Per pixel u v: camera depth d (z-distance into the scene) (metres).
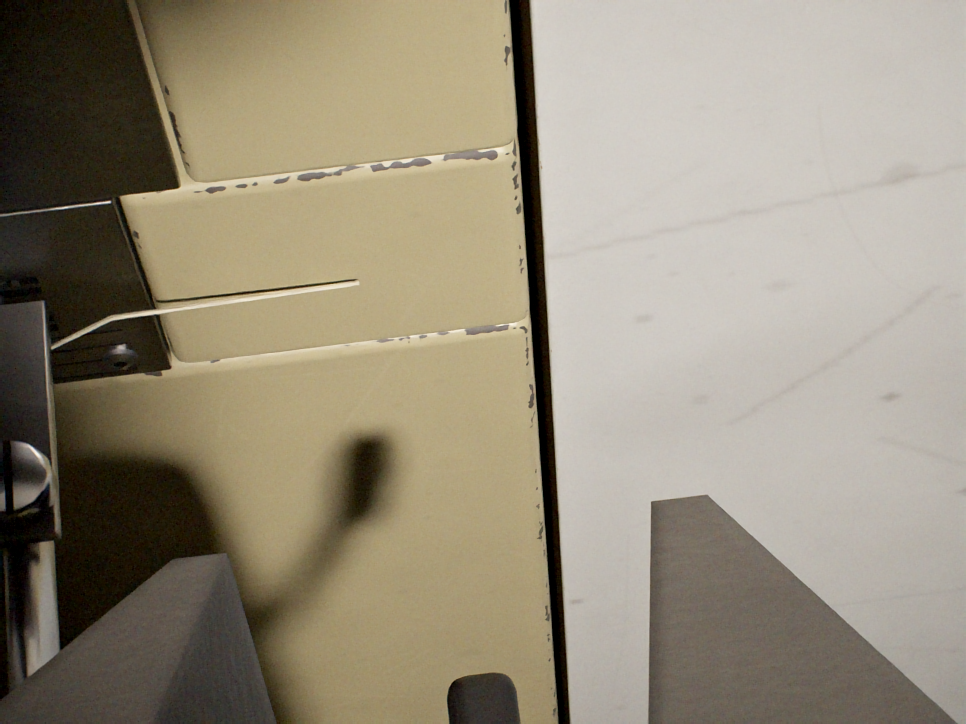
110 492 0.506
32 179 0.401
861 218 0.456
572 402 0.507
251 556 0.543
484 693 0.380
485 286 0.451
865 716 0.057
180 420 0.482
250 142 0.399
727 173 0.435
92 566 0.537
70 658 0.066
